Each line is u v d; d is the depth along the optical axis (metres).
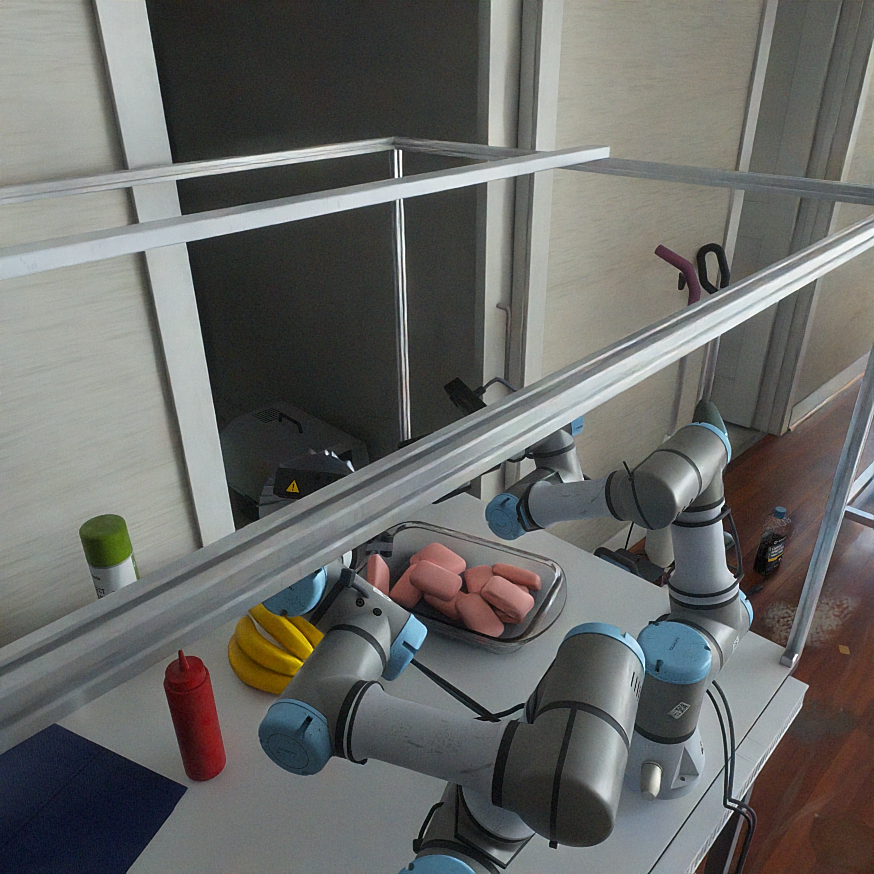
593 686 0.577
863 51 2.811
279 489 0.802
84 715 1.075
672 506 0.830
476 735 0.557
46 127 1.004
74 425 1.170
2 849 0.893
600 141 1.858
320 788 0.965
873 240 0.690
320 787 0.967
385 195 0.802
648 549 2.499
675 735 0.916
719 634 0.945
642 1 1.788
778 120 3.070
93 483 1.225
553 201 1.808
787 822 1.823
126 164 1.082
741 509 3.037
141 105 1.066
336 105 2.375
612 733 0.548
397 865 0.874
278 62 2.516
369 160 2.349
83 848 0.893
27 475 1.145
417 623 0.698
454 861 0.667
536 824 0.527
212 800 0.952
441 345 2.400
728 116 2.253
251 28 2.561
